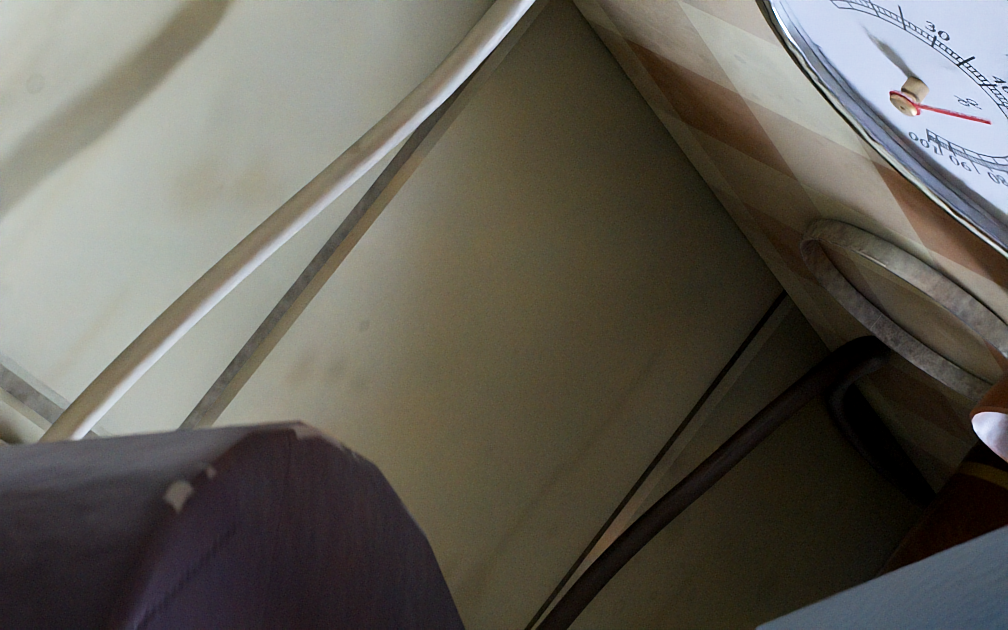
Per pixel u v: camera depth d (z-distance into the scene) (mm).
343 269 509
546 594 614
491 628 603
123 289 469
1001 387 470
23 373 462
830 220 527
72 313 463
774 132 498
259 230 456
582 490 605
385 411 539
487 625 602
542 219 548
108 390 443
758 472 657
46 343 462
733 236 602
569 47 528
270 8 464
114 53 443
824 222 529
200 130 465
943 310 531
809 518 687
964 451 644
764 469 659
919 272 506
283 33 469
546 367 573
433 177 516
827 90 398
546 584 612
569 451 594
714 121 523
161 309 479
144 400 486
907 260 507
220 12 456
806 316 631
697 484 558
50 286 456
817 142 483
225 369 501
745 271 612
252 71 468
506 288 549
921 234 490
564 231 555
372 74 491
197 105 462
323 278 507
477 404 561
